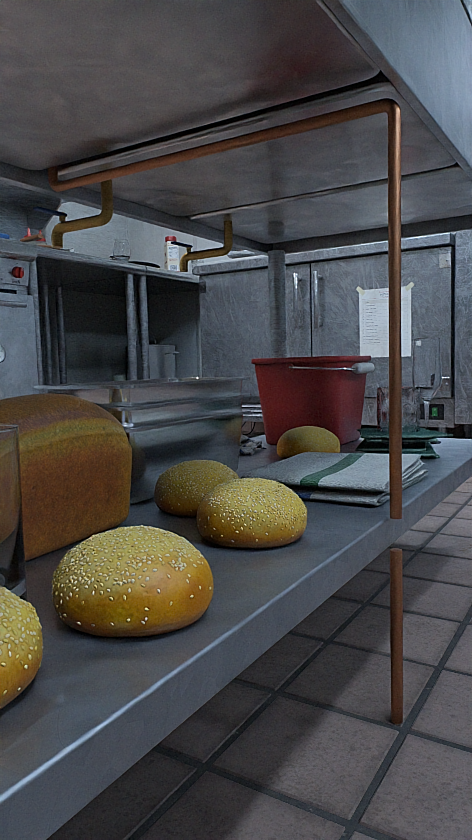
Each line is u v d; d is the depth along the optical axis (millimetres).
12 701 326
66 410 597
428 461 1044
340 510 720
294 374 1247
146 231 3989
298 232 1367
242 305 2856
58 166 907
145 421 780
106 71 600
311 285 2665
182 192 1025
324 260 2625
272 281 1485
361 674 804
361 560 612
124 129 747
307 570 516
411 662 832
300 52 573
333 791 587
